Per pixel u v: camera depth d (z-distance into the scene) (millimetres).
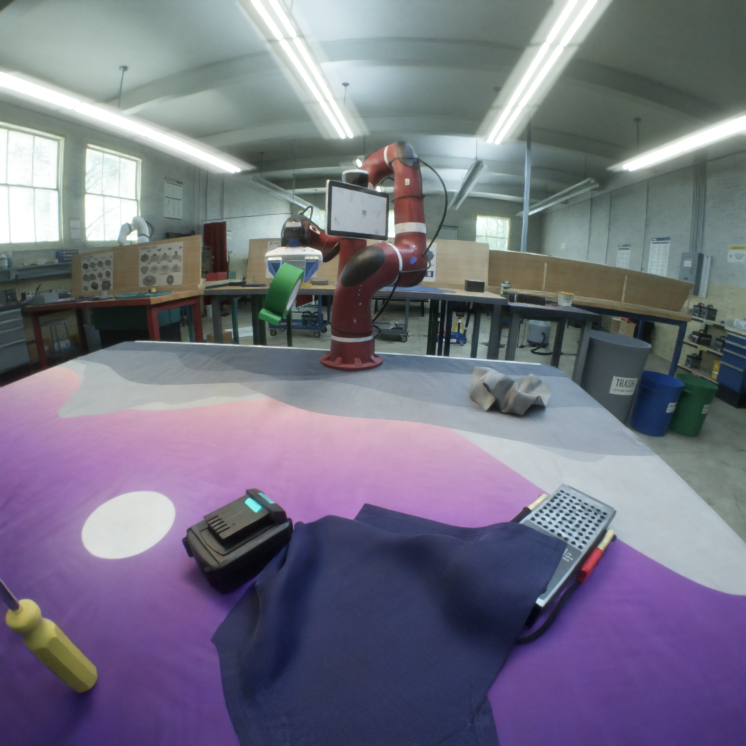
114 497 388
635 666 194
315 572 319
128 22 1676
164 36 2036
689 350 3985
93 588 244
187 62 2596
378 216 991
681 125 2968
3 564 223
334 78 3433
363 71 3271
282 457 544
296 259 835
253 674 196
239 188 7526
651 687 170
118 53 2059
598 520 354
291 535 336
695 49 1590
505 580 273
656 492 440
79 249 3411
